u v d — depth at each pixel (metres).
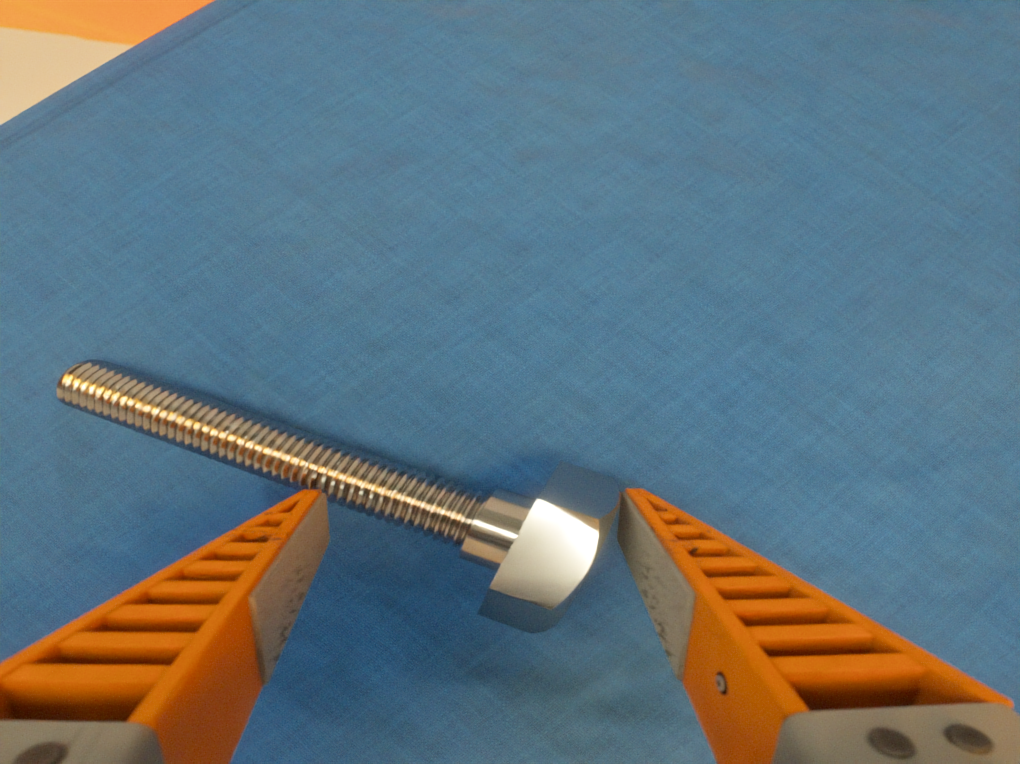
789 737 0.073
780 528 0.179
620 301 0.193
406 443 0.183
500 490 0.157
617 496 0.149
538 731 0.167
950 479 0.183
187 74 0.209
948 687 0.081
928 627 0.174
